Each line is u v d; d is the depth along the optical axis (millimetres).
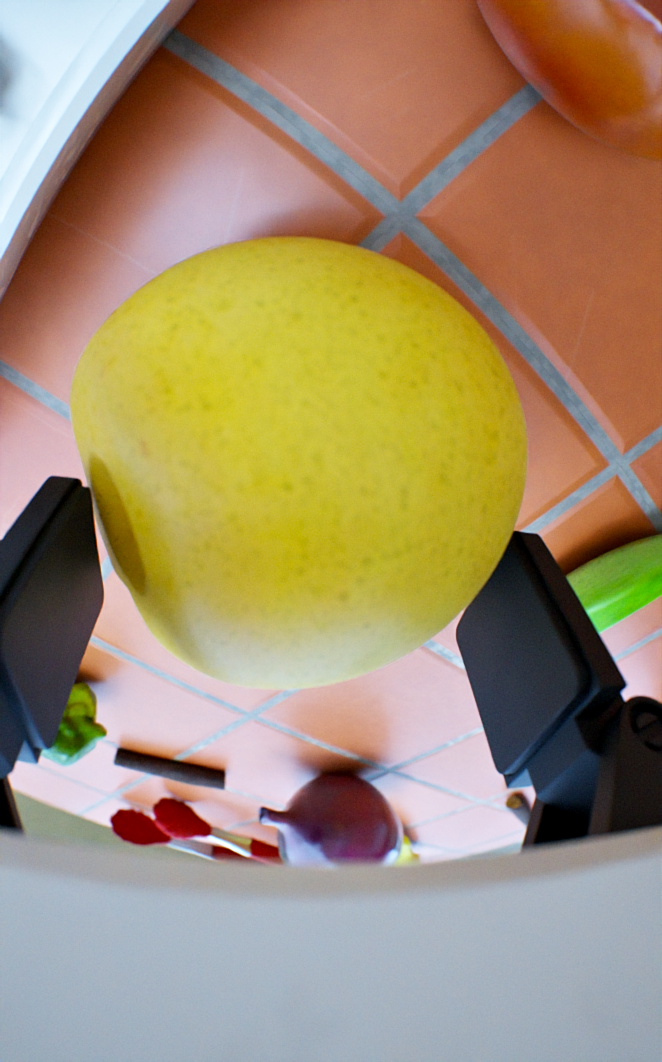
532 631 78
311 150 89
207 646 63
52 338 117
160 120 83
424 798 313
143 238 102
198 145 88
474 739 254
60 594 71
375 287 58
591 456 139
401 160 90
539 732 71
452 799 316
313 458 52
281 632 60
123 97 79
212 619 59
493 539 69
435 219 99
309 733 249
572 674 66
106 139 85
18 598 56
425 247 103
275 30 71
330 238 103
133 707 239
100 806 359
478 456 61
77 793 342
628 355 117
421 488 56
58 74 69
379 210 98
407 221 100
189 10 67
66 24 62
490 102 80
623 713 61
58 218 96
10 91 70
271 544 54
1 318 112
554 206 94
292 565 55
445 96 80
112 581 178
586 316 112
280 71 77
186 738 259
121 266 106
